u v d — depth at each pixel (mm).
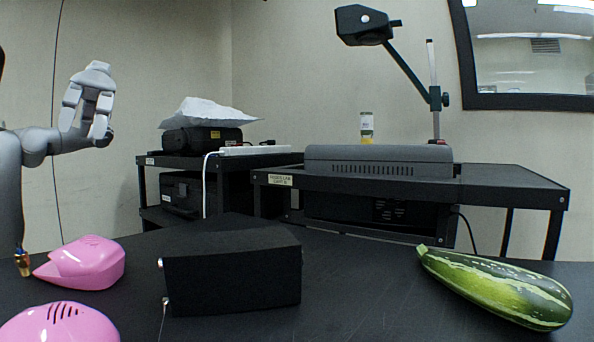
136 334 215
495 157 792
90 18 1058
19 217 431
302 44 1366
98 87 412
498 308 169
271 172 706
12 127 852
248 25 1618
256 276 262
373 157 637
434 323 203
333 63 1257
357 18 730
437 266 271
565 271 190
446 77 904
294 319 248
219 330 232
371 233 604
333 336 215
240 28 1668
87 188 1118
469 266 223
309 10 1313
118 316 240
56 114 997
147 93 1327
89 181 1125
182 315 252
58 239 1009
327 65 1280
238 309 261
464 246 883
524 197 317
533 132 670
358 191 547
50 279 275
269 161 914
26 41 852
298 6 1356
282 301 269
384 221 648
